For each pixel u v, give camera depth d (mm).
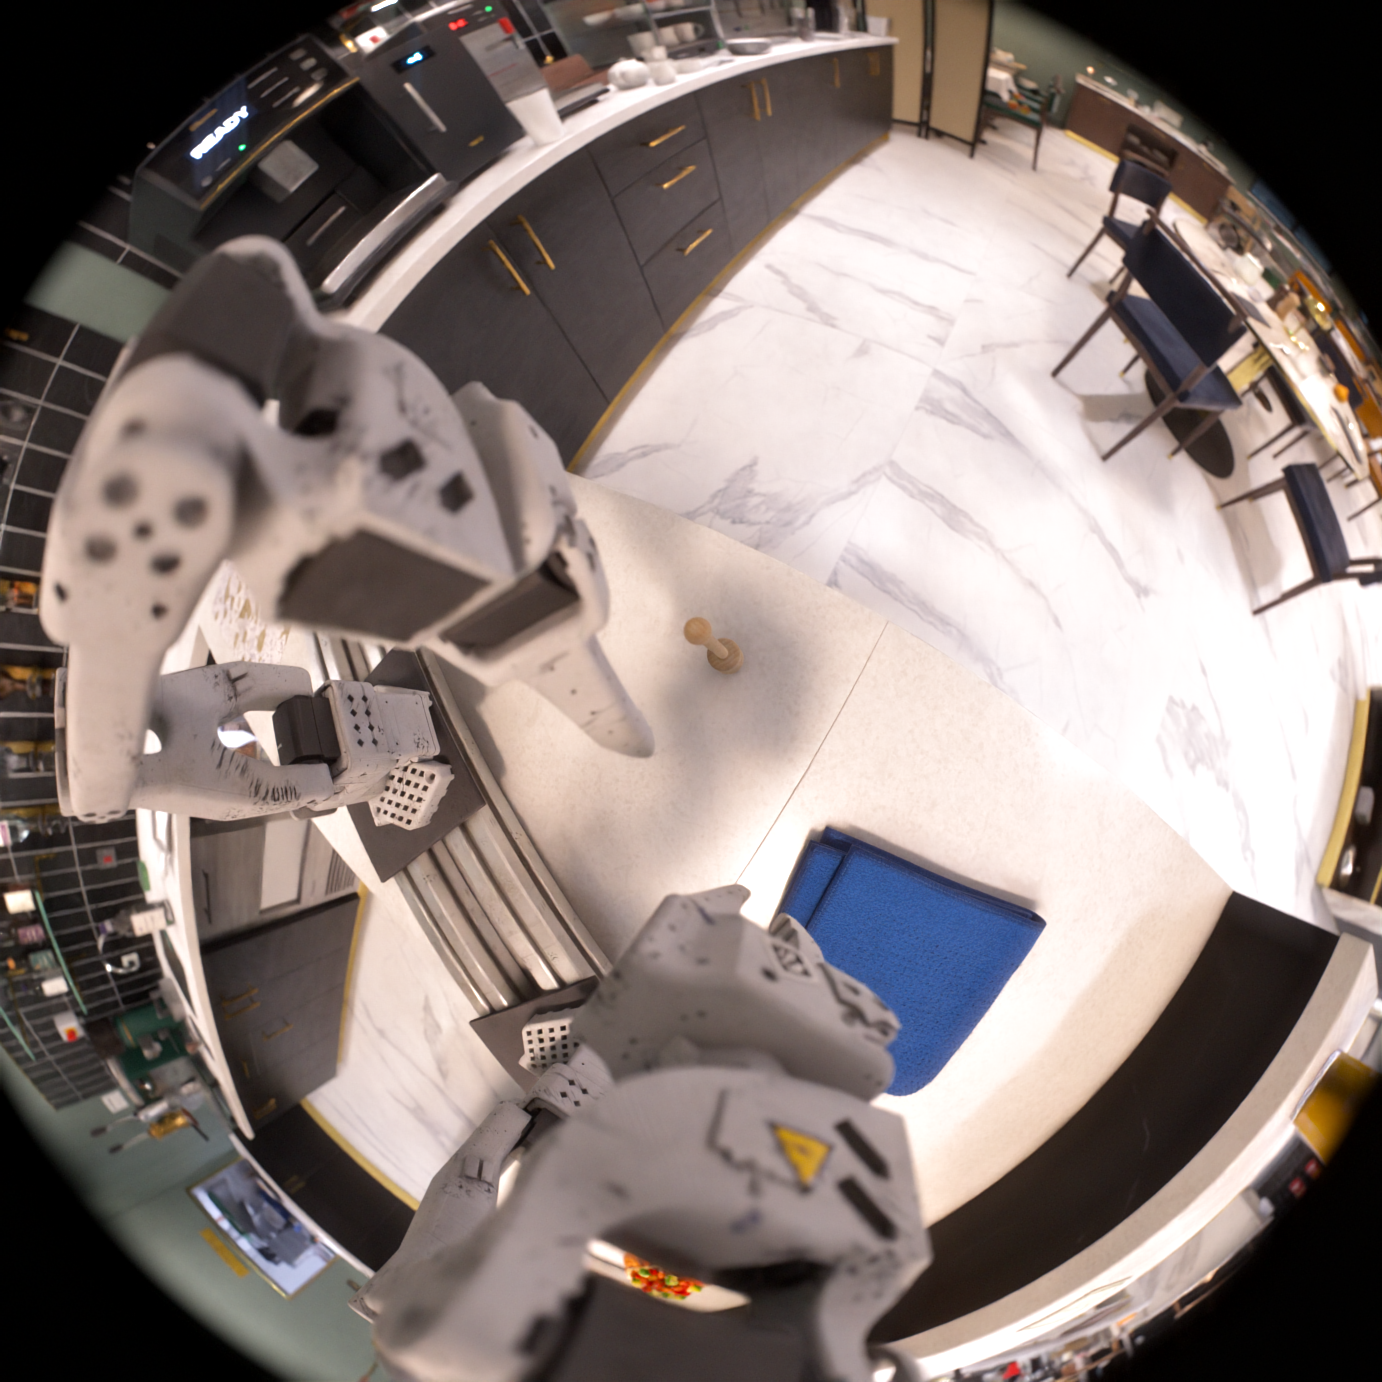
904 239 1046
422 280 465
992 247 950
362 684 203
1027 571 1015
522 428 86
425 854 312
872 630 273
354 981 1551
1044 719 1005
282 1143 1299
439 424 64
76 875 407
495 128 306
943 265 1018
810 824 279
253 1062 870
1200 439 757
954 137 779
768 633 287
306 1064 1235
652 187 633
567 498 101
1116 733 943
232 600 453
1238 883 742
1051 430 972
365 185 299
